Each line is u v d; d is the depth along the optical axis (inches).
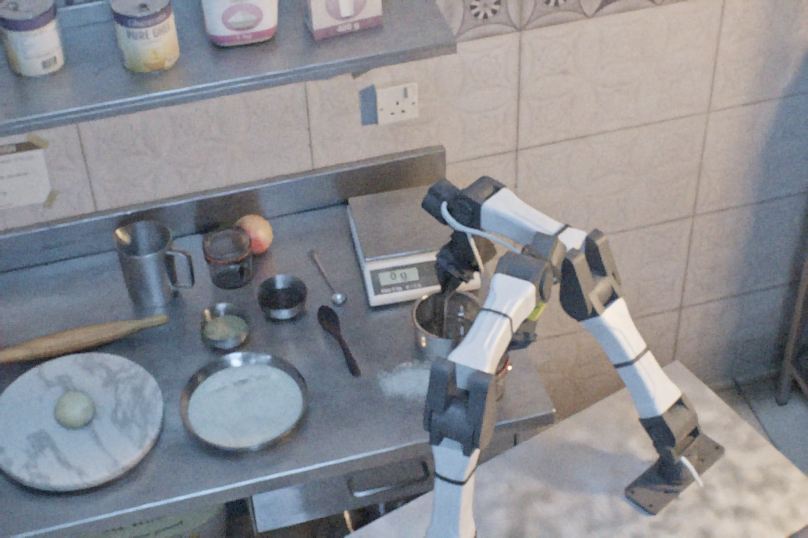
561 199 124.56
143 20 91.79
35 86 94.00
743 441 97.04
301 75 95.08
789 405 144.48
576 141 120.61
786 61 121.24
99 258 112.05
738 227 133.22
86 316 107.17
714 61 119.01
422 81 112.03
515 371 101.56
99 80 94.29
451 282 99.69
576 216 126.43
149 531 114.45
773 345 146.39
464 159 118.49
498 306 80.61
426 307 104.26
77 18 98.91
